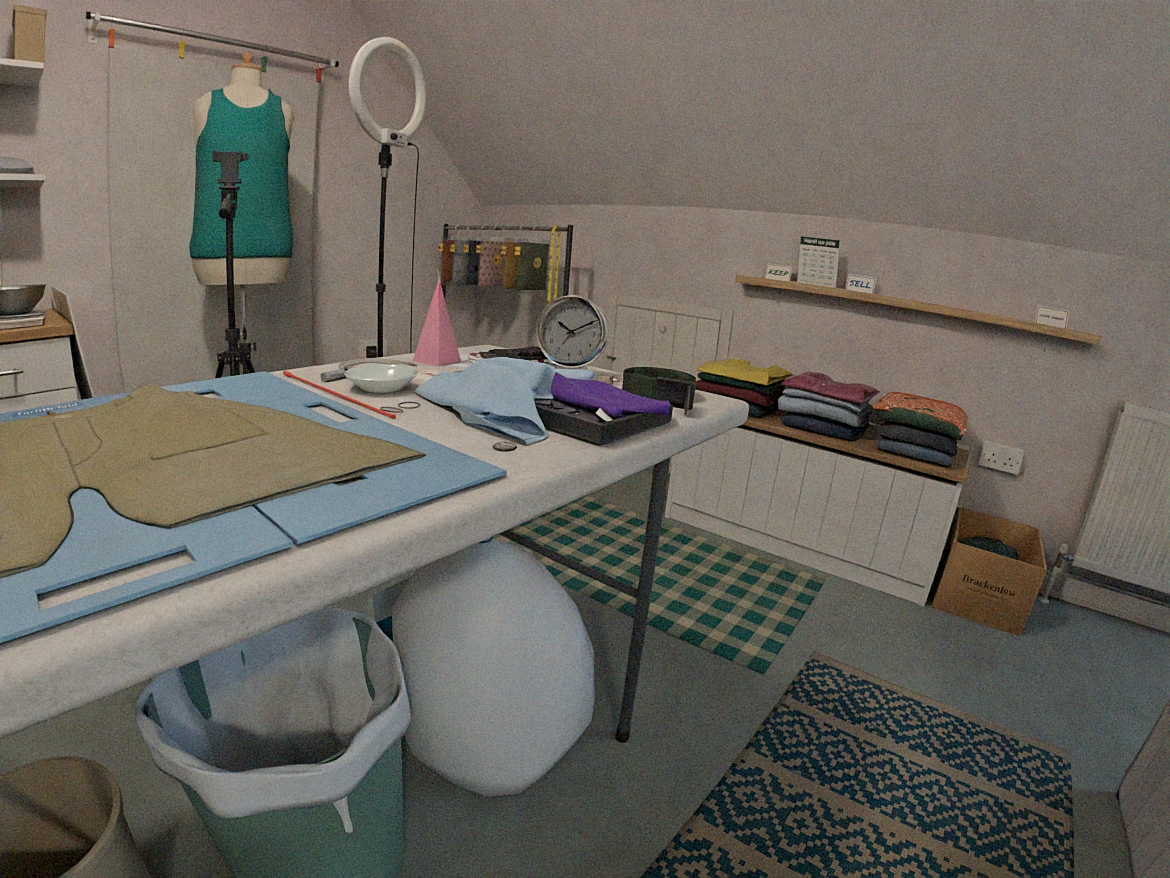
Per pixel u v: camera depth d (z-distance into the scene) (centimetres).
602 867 83.6
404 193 268.6
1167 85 100.1
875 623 157.7
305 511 41.4
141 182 167.8
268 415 62.1
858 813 93.8
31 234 148.8
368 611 147.9
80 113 149.8
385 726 63.8
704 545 201.5
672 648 144.6
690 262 240.6
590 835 89.8
